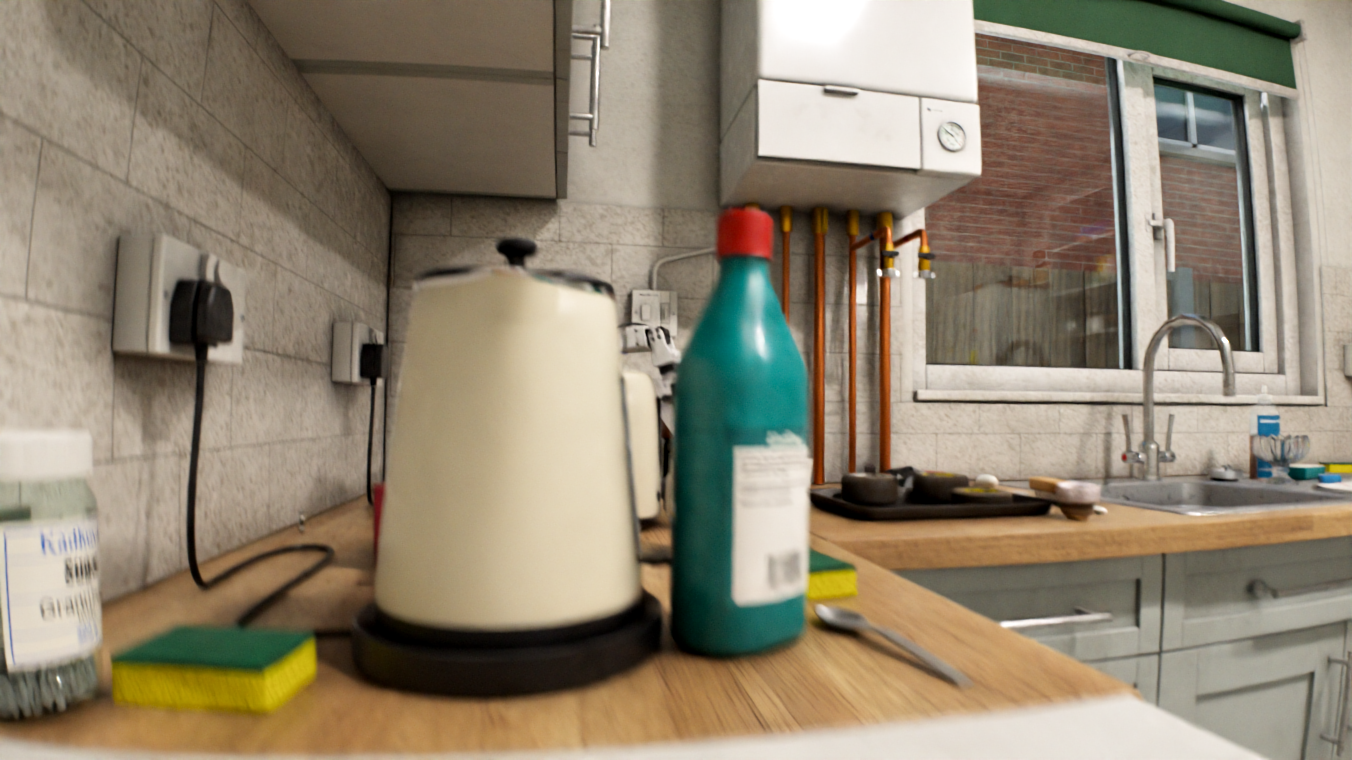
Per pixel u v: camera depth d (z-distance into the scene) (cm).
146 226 50.5
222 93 61.5
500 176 120.9
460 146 106.8
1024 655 40.6
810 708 33.6
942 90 119.9
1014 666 38.8
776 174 122.0
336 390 100.3
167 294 47.7
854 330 142.3
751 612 40.3
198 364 50.5
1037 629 89.5
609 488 39.4
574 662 35.2
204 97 58.2
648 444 84.2
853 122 116.6
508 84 86.1
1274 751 97.1
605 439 39.6
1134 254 167.3
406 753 28.1
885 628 42.9
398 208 130.5
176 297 48.6
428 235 131.4
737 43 128.2
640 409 83.7
